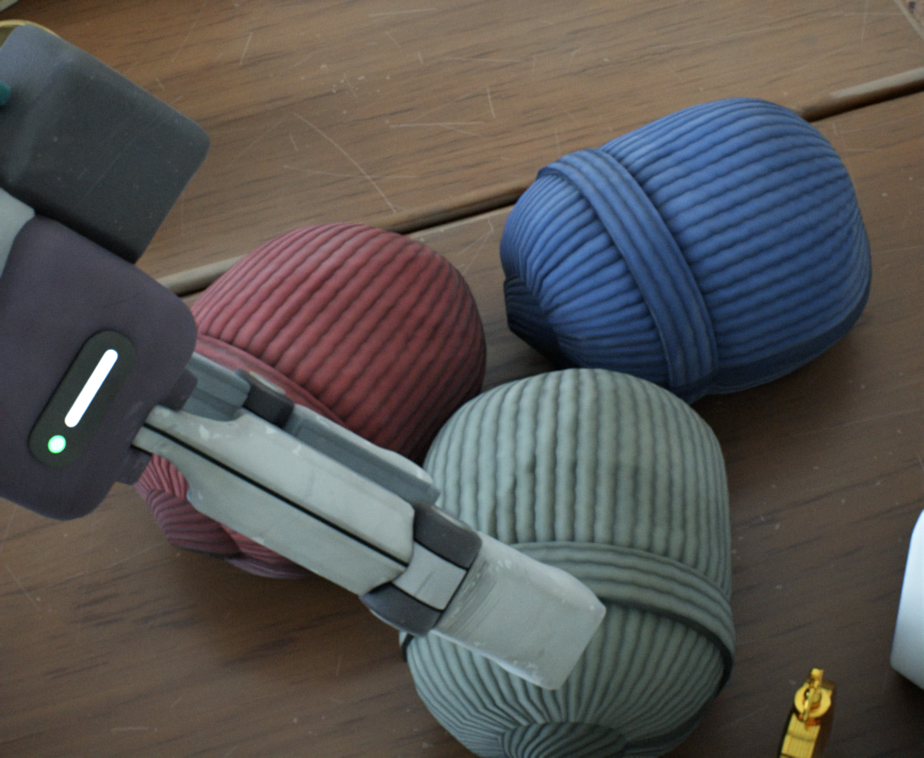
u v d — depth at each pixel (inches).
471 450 15.61
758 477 17.56
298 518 10.28
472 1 22.44
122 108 9.68
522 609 11.19
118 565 17.63
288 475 10.24
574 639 11.54
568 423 15.46
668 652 14.59
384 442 16.35
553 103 21.15
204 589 17.37
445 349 16.91
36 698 16.77
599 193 17.17
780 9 21.80
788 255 16.95
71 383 9.22
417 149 20.89
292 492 10.24
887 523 17.07
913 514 17.10
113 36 22.69
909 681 16.00
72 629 17.21
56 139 9.52
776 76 21.07
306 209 20.44
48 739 16.48
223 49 22.32
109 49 22.54
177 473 16.16
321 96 21.60
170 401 9.83
